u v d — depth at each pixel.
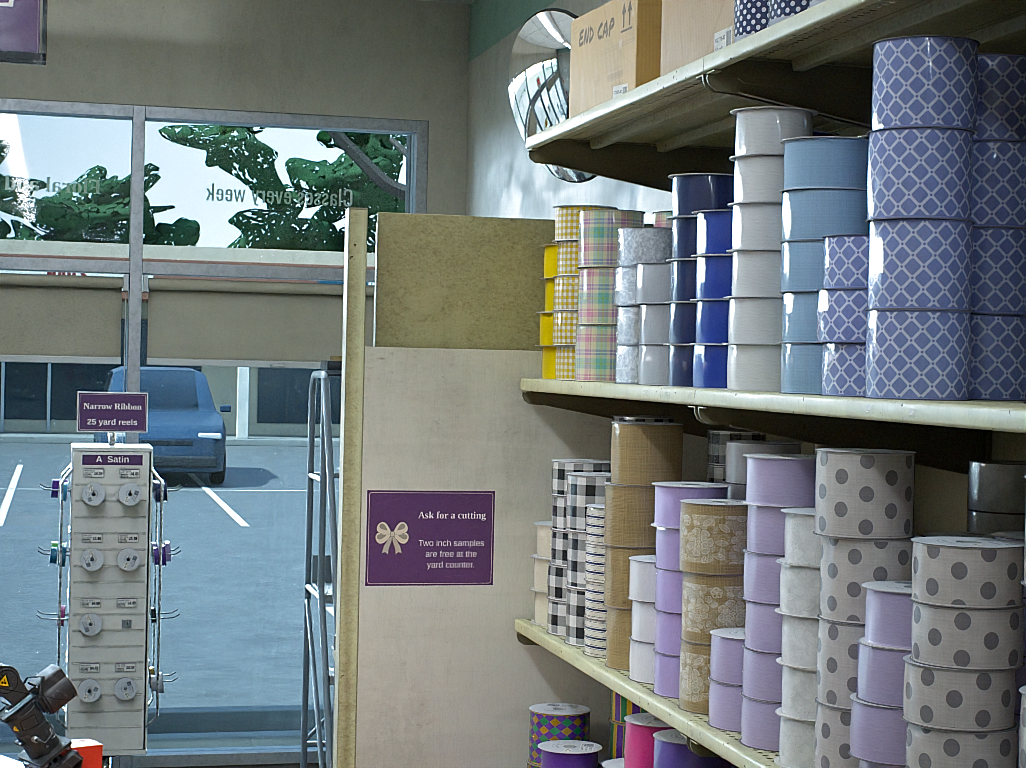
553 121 4.970
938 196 2.135
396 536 3.729
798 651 2.407
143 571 6.379
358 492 3.712
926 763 2.025
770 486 2.519
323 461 6.482
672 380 2.911
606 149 3.776
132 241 6.898
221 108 6.964
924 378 2.137
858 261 2.270
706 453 3.880
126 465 6.360
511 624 3.788
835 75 2.748
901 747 2.130
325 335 7.108
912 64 2.139
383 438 3.719
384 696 3.729
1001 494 2.487
